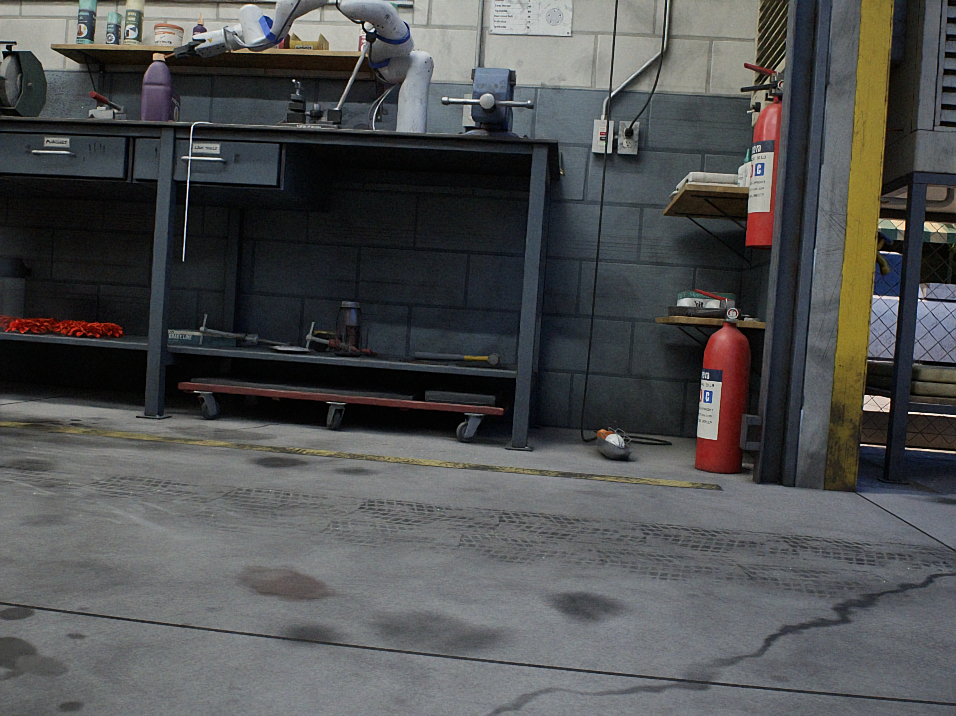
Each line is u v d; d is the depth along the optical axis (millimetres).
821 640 1123
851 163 2263
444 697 882
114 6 3439
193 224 3435
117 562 1246
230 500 1698
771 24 2990
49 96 3478
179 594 1131
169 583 1172
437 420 3266
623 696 913
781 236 2341
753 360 2940
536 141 2606
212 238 3430
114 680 859
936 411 2481
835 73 2264
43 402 2957
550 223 3295
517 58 3286
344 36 3350
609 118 3261
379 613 1118
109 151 2771
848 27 2257
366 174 3292
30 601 1059
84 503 1581
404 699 870
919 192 2458
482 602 1192
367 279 3372
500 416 2748
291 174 2808
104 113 2839
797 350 2298
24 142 2799
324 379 3402
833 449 2292
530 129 3292
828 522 1879
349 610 1121
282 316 3411
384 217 3357
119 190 3018
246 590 1169
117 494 1674
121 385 3486
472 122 3274
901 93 2590
